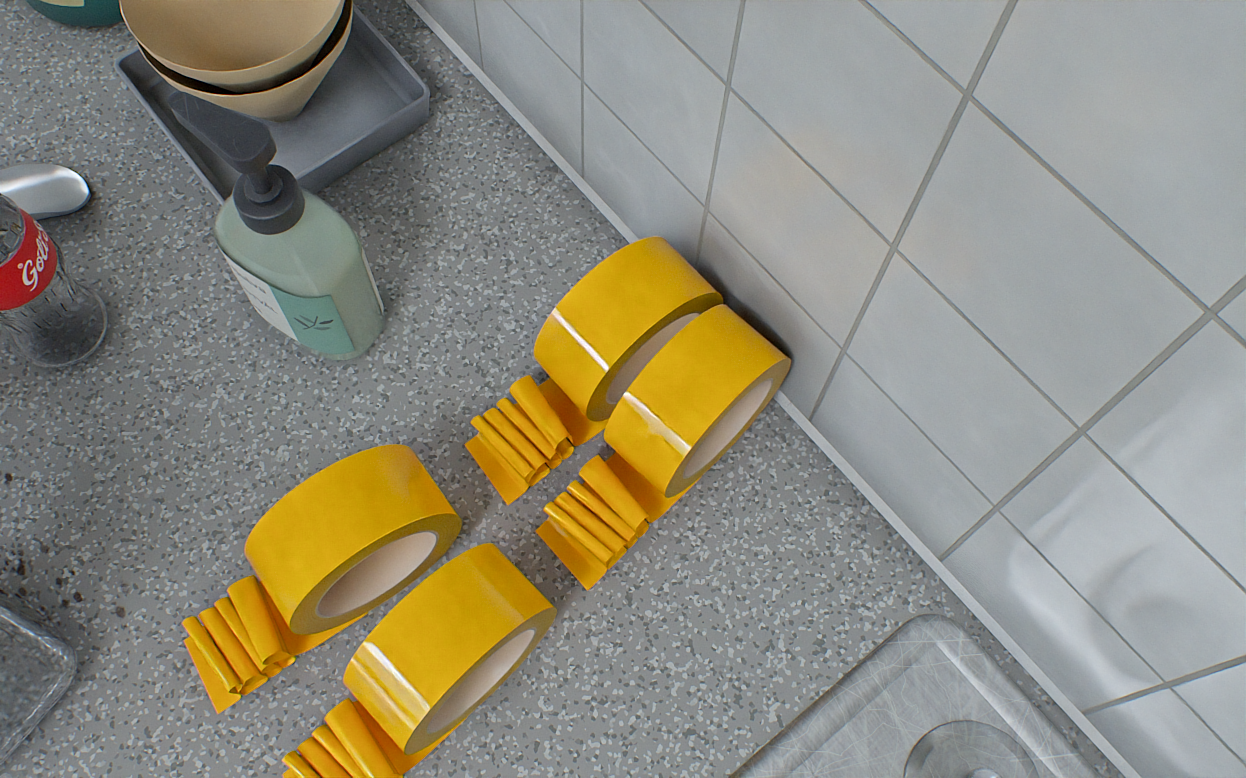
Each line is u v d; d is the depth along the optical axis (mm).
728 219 581
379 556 608
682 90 539
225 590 616
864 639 610
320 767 561
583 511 613
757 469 646
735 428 636
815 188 494
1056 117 354
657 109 571
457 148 726
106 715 590
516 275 692
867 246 488
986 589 595
